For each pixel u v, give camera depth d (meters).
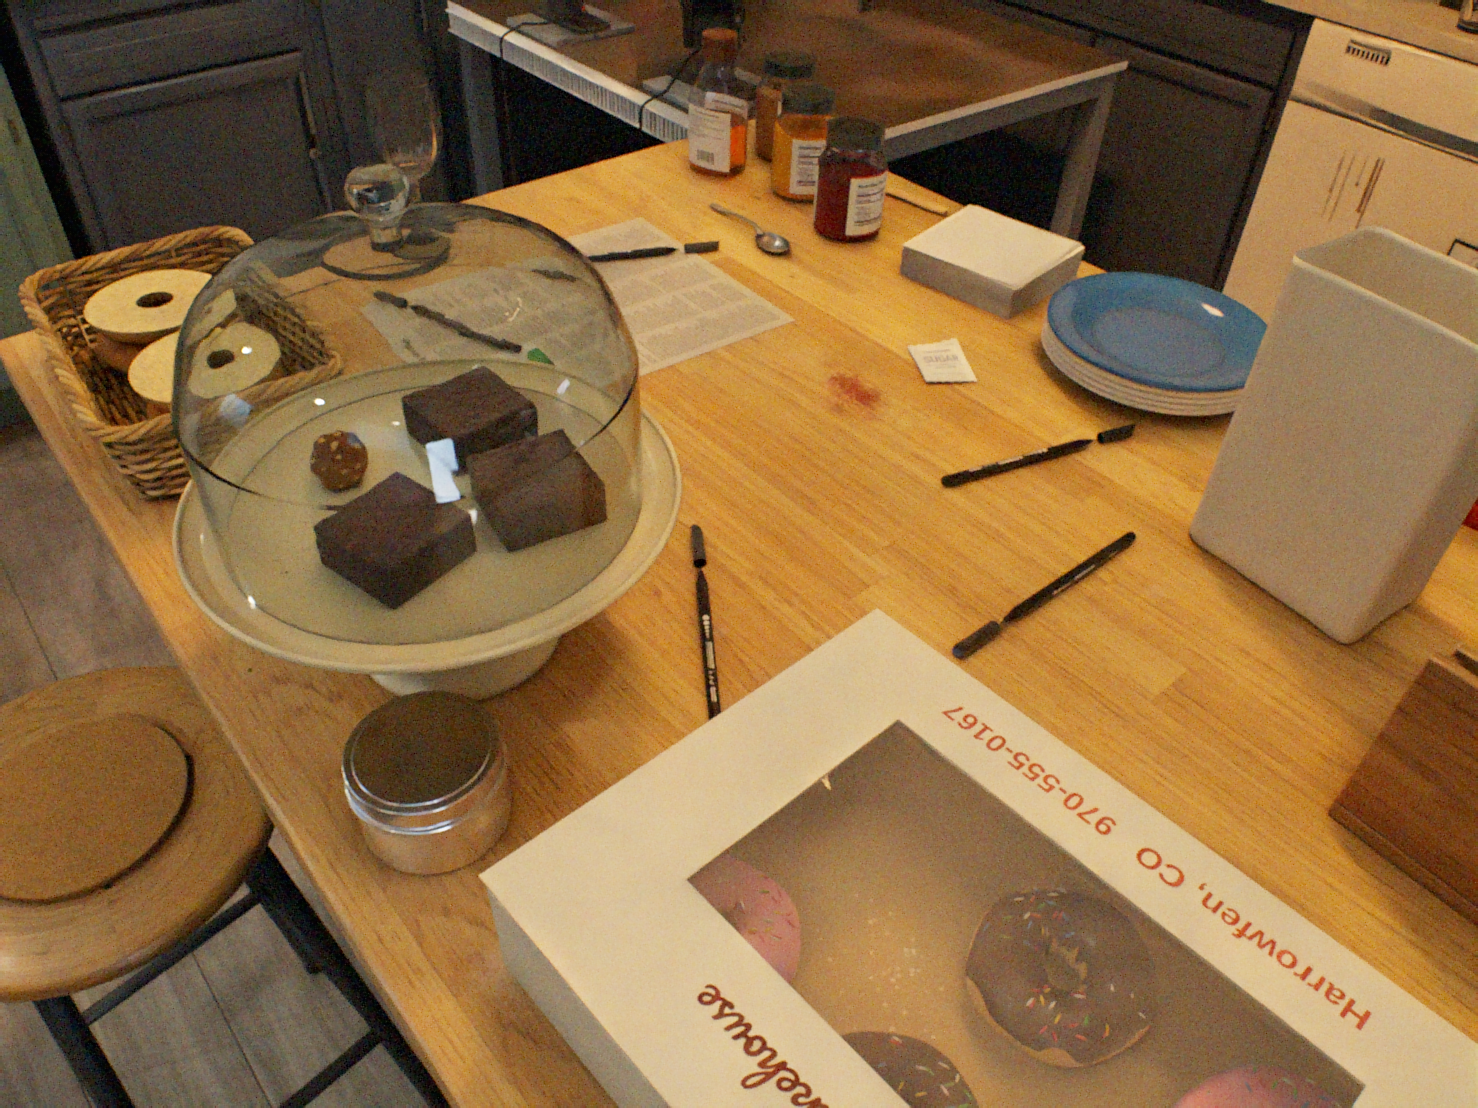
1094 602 0.728
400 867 0.556
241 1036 1.400
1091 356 0.885
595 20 2.133
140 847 0.854
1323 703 0.667
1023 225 1.088
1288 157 2.155
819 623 0.706
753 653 0.684
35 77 1.981
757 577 0.736
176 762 0.917
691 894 0.475
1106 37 2.367
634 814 0.505
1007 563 0.755
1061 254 1.042
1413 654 0.701
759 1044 0.426
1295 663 0.692
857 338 0.973
